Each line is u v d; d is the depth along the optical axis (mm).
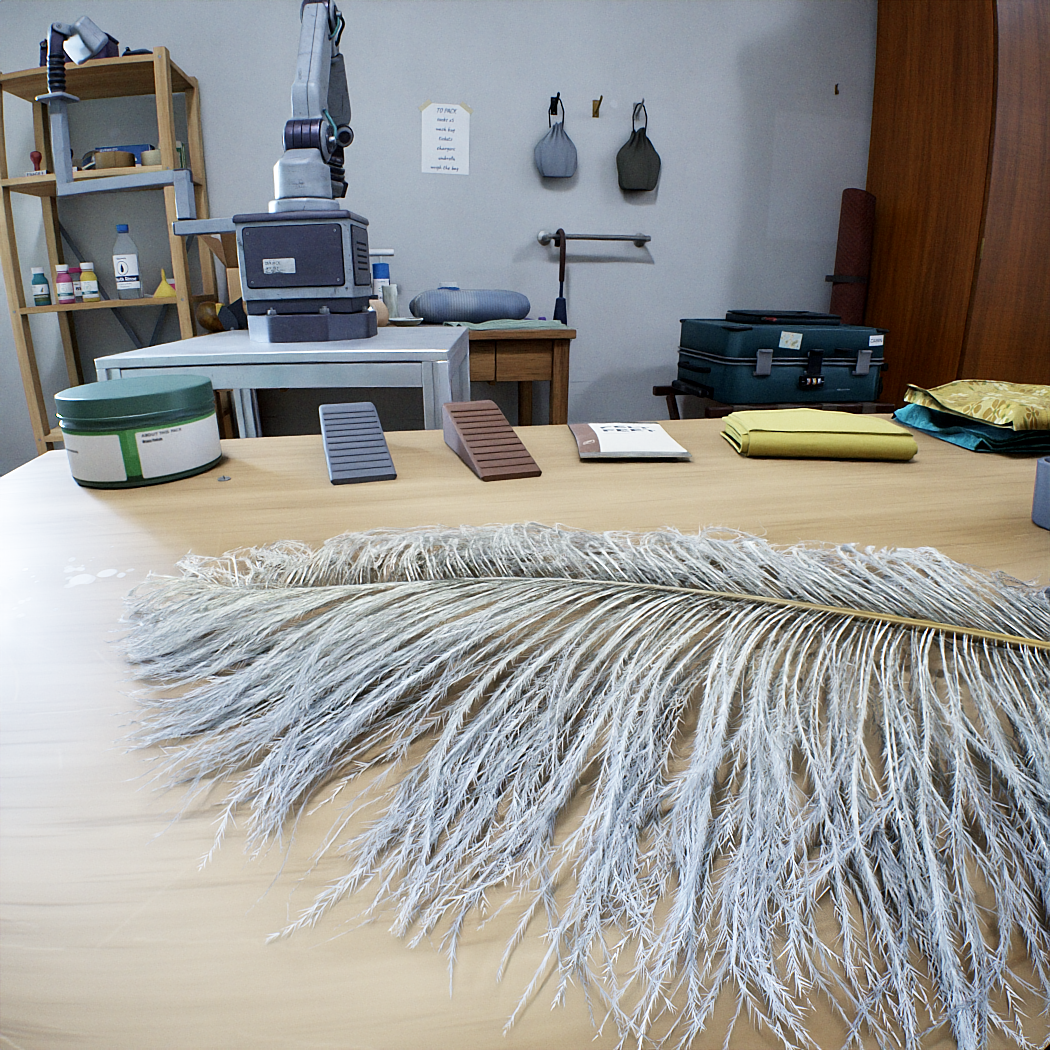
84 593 246
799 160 2158
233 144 1833
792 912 116
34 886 118
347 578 261
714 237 2203
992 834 120
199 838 135
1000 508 341
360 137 1895
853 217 2085
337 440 419
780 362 1823
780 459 436
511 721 169
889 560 258
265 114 1820
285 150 1086
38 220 1789
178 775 151
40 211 1781
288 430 2165
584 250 2140
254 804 145
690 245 2198
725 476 397
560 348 1680
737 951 111
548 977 107
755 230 2220
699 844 122
